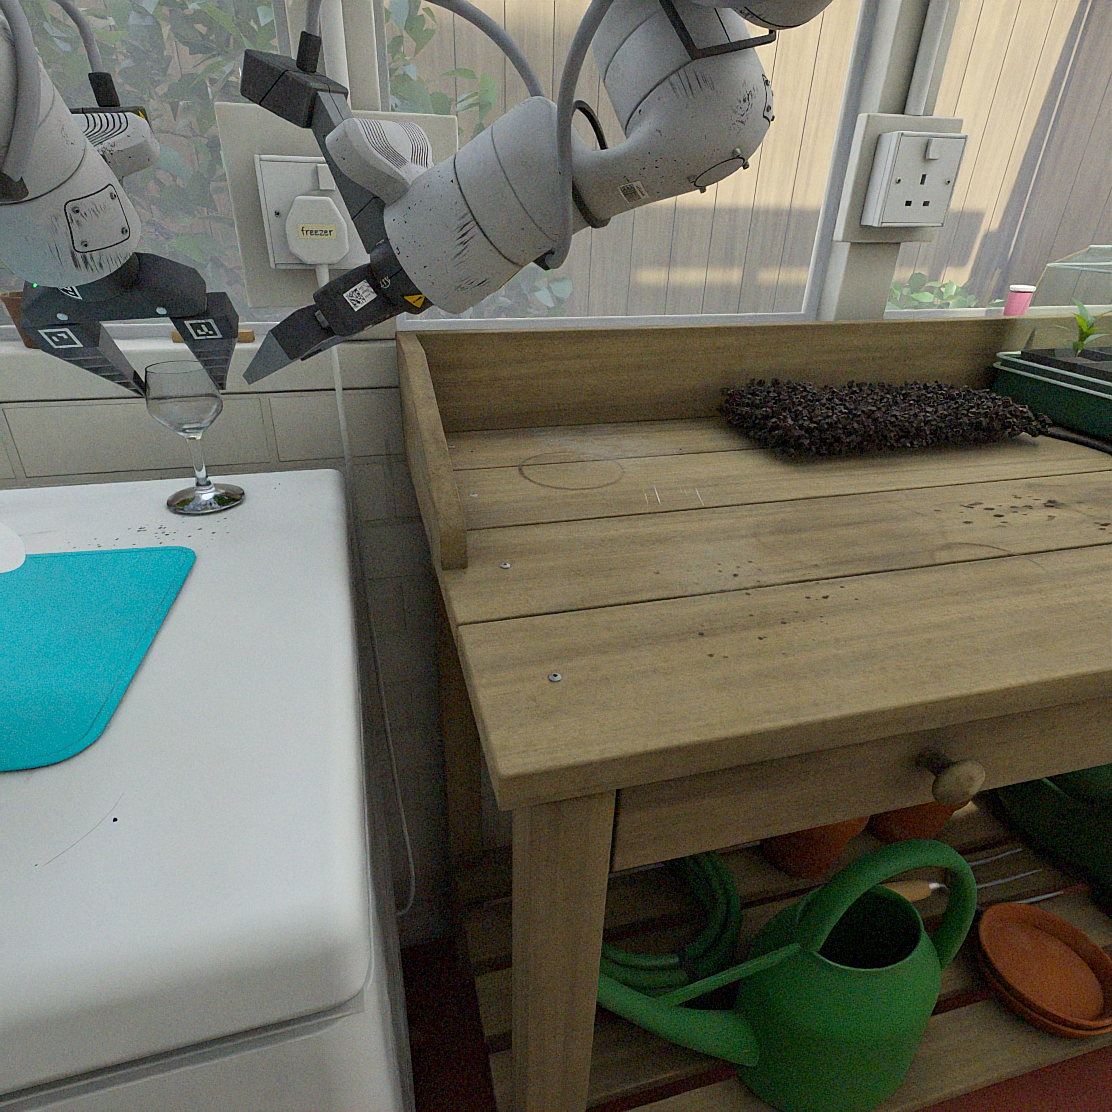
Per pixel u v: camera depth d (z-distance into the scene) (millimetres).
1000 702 373
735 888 891
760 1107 735
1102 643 407
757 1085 734
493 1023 800
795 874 976
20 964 237
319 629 417
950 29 717
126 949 243
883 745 402
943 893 965
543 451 678
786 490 604
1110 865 935
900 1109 739
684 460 665
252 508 567
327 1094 301
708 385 774
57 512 551
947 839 1046
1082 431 761
